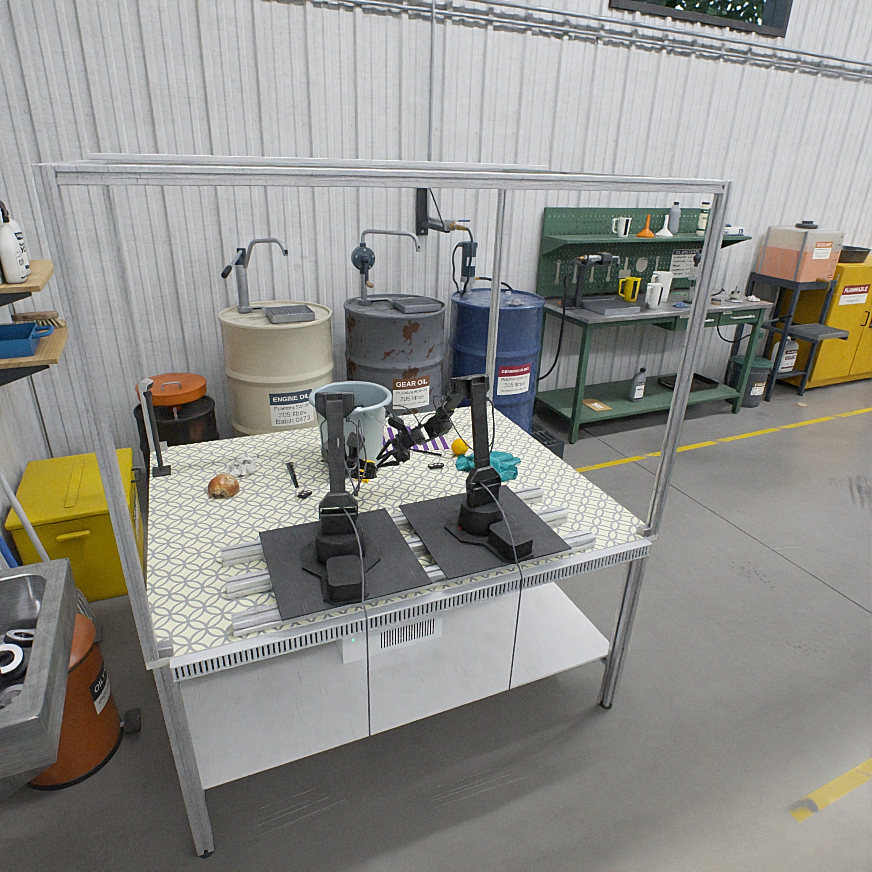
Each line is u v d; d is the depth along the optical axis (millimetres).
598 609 2616
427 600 1521
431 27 3235
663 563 2934
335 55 3155
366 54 3213
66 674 1258
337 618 1452
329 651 2039
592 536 1729
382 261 3708
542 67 3635
